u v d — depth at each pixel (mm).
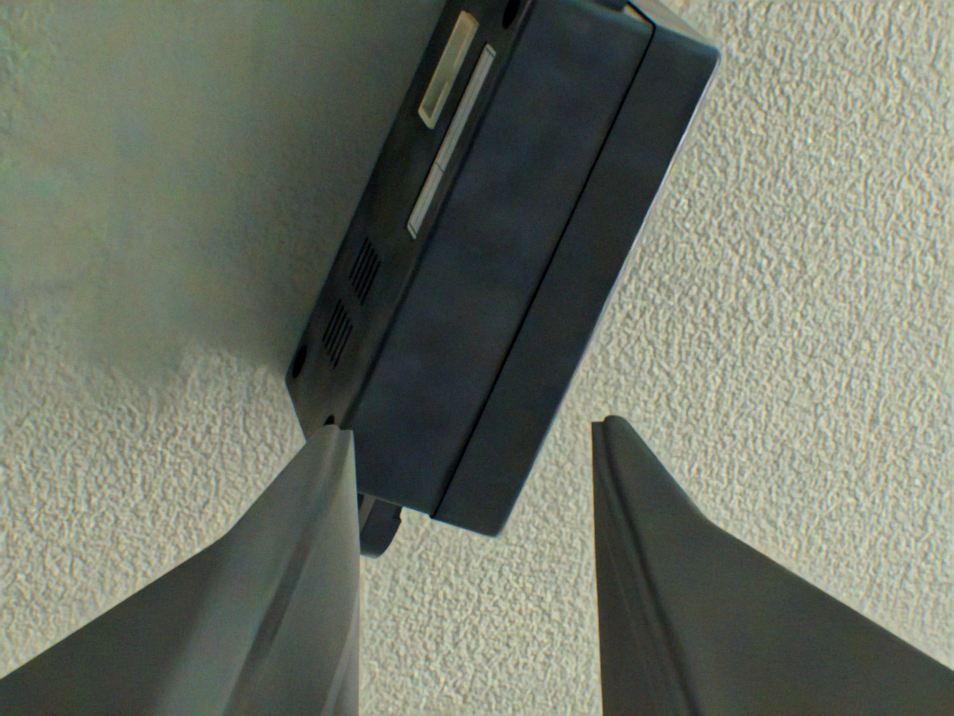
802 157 354
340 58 333
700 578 152
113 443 348
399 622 370
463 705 378
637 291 357
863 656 138
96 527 353
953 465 380
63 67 325
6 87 324
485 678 377
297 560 161
